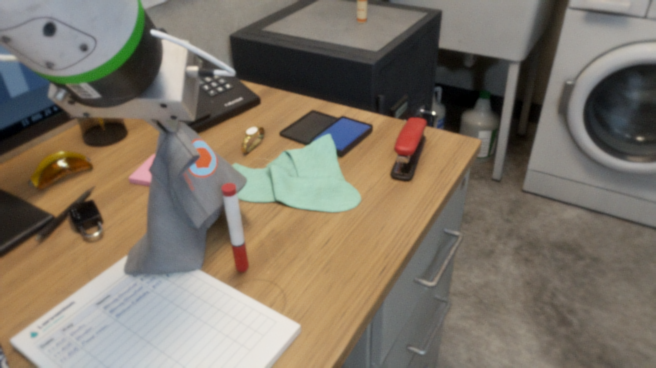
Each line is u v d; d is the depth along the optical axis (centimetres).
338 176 83.7
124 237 73.9
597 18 155.7
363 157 89.5
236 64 135.5
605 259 170.2
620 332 146.3
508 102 187.7
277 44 125.0
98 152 93.3
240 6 135.0
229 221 62.3
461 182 93.8
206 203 66.3
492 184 206.4
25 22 31.3
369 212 77.0
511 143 231.5
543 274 165.5
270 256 69.8
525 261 170.5
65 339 57.9
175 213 64.4
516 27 170.3
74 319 60.3
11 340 58.0
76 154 86.8
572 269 166.9
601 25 156.1
